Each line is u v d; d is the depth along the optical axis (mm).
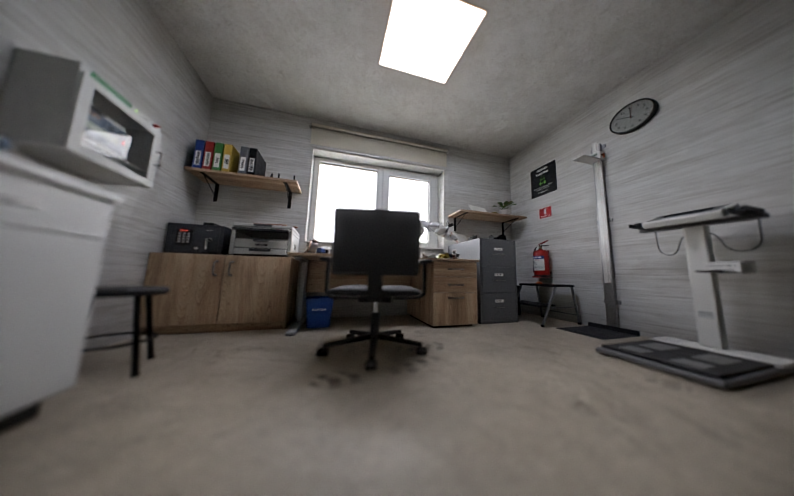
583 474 494
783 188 1207
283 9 1438
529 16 1456
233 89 2072
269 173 2239
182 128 1782
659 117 1701
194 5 1424
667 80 1672
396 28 1536
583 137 2227
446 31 1550
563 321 2233
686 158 1553
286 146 2318
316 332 1663
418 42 1626
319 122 2449
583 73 1855
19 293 560
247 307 1668
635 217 1797
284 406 730
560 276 2357
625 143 1894
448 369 1039
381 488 454
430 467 506
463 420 673
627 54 1692
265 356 1166
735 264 1148
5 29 831
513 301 2170
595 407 752
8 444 553
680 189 1571
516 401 780
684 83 1587
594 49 1659
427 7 1413
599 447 574
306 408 721
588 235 2123
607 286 1916
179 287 1565
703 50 1512
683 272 1531
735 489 464
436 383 902
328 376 948
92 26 1111
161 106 1563
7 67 843
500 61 1763
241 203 2136
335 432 613
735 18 1395
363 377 945
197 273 1604
